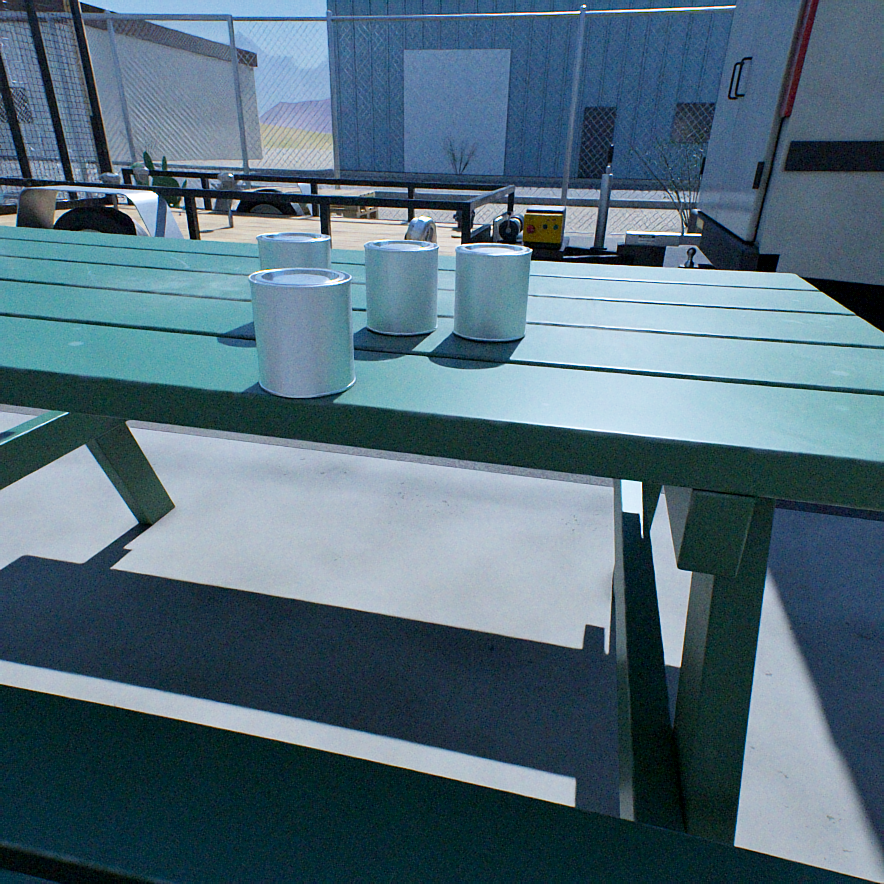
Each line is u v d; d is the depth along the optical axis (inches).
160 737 21.79
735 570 17.76
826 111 95.41
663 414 18.25
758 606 20.27
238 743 21.60
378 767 20.86
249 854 18.34
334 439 18.99
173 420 20.04
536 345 24.43
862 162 96.49
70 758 21.06
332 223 173.26
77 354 22.03
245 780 20.38
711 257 132.55
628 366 22.26
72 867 18.27
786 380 21.19
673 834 19.15
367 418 18.45
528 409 18.39
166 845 18.56
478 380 20.60
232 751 21.32
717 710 20.62
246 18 274.22
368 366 21.65
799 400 19.50
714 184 145.59
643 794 21.80
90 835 18.81
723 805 20.68
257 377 20.37
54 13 288.17
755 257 104.88
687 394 19.80
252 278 18.80
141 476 62.38
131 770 20.68
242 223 167.25
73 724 22.25
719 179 140.02
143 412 20.17
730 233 122.57
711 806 20.75
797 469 16.25
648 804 21.48
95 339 23.71
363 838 18.78
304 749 21.42
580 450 17.36
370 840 18.73
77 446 51.98
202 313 27.70
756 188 104.26
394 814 19.45
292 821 19.21
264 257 25.58
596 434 17.10
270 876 17.82
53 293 30.30
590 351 23.84
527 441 17.61
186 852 18.38
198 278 34.64
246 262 39.63
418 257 24.11
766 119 104.49
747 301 32.29
